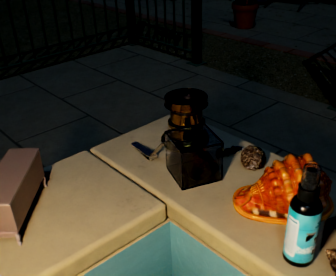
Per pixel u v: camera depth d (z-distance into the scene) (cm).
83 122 209.2
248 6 337.6
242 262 57.6
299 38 320.4
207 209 64.8
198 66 274.3
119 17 408.3
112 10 436.2
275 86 240.0
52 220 64.0
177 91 83.4
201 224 62.3
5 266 56.1
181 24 372.4
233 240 58.6
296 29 343.7
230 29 352.1
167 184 71.0
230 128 197.0
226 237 59.3
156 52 304.9
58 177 74.3
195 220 63.2
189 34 344.2
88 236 60.6
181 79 255.6
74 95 240.0
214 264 63.2
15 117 217.4
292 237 51.9
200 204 65.9
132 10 313.1
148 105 223.9
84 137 195.3
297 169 58.5
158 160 77.9
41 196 69.6
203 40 327.3
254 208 62.5
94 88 248.3
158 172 74.4
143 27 370.4
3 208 56.1
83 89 247.7
